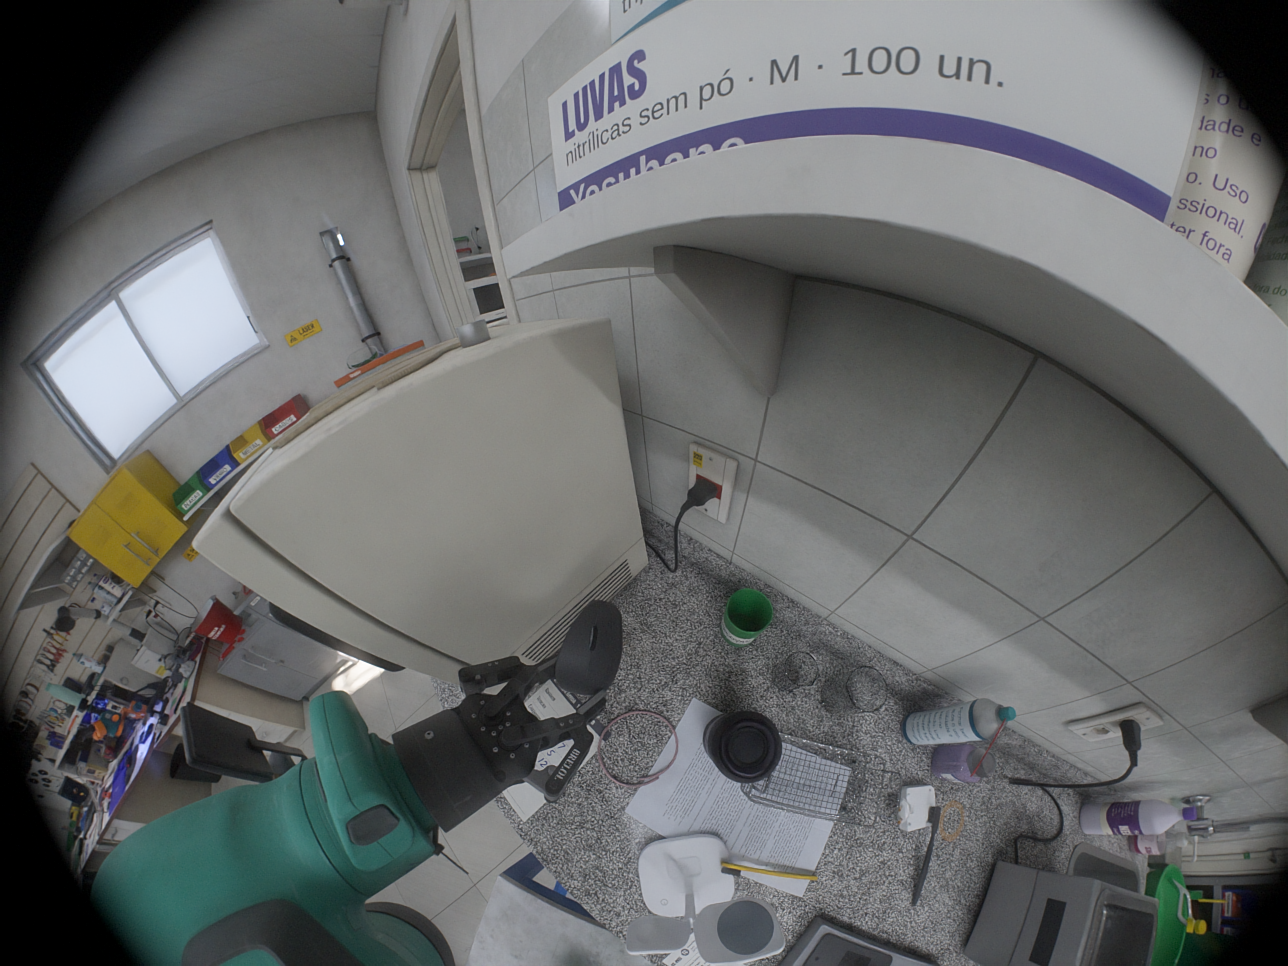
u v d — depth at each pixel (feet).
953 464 0.531
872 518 0.811
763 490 1.089
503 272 1.238
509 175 0.685
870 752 0.948
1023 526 0.438
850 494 0.824
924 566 0.747
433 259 1.916
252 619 1.472
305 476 0.271
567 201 0.255
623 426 1.008
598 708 0.665
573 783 0.922
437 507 0.567
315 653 2.474
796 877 0.567
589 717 0.625
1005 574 0.526
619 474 1.129
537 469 0.790
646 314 0.899
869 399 0.611
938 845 0.509
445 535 0.615
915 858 0.505
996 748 0.741
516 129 0.473
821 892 0.511
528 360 0.592
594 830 0.772
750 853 0.695
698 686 1.287
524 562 0.913
